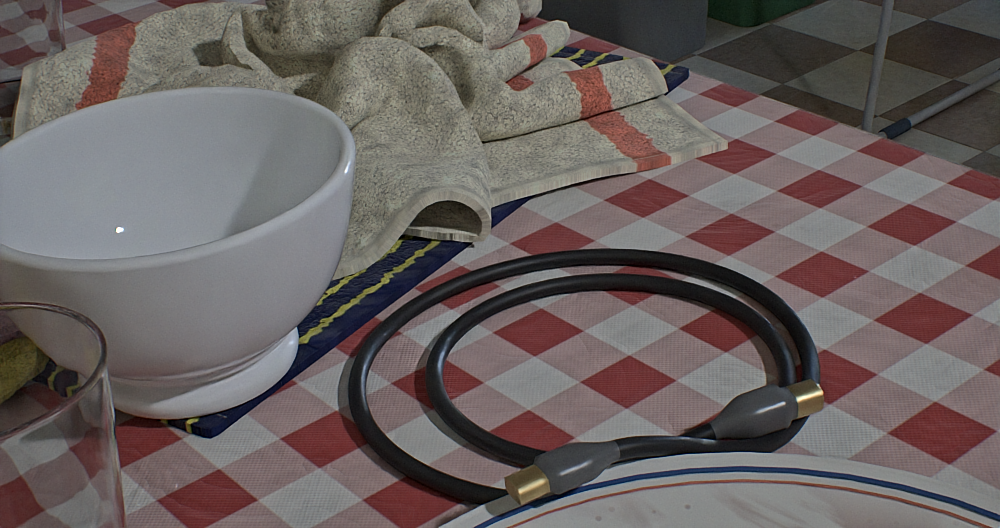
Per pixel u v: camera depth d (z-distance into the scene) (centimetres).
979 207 69.3
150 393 57.7
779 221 69.3
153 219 63.7
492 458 55.5
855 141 75.8
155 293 52.0
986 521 47.4
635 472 50.4
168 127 63.4
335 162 59.2
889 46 286.2
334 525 52.7
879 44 238.3
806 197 71.1
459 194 66.6
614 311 63.6
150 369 54.7
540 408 57.9
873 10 302.3
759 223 69.3
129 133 63.1
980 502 48.0
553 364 60.5
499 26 83.2
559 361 60.6
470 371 60.4
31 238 60.3
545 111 76.2
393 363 61.2
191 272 51.8
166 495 54.8
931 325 61.2
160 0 99.9
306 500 54.0
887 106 263.7
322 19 78.8
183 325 53.1
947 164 73.1
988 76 267.4
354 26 79.4
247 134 63.1
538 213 71.4
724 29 298.5
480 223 68.5
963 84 269.6
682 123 77.6
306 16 78.9
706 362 59.9
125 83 81.6
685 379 59.0
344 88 74.9
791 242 67.6
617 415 57.3
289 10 79.5
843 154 74.7
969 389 57.3
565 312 63.7
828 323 61.8
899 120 254.0
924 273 64.7
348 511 53.4
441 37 77.2
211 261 51.9
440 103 74.0
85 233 62.4
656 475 50.2
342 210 56.2
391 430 57.3
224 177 63.8
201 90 63.1
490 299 63.7
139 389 57.9
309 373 61.0
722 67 282.6
